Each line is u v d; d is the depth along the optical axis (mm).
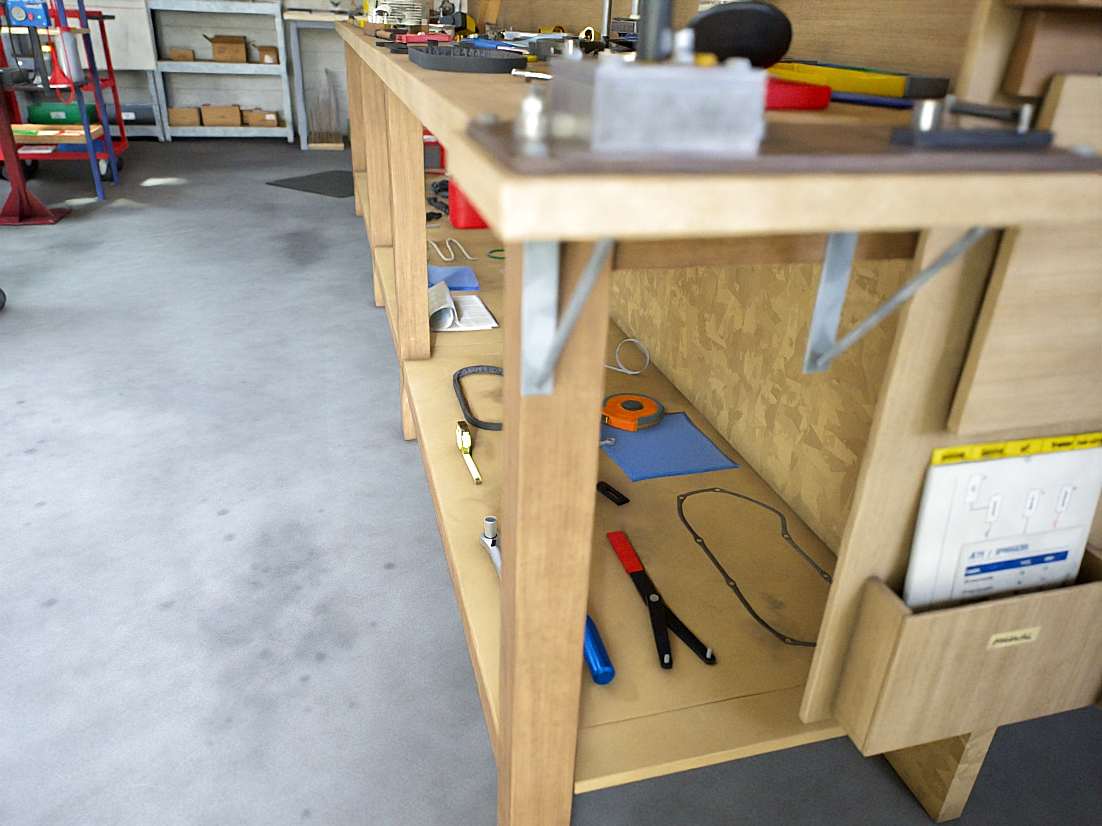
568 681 782
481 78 878
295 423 2022
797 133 483
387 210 2689
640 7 410
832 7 1143
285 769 1109
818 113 682
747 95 402
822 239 650
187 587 1443
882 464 710
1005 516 767
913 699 779
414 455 1903
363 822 1042
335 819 1044
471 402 1679
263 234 3648
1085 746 1204
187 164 5102
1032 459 751
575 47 1056
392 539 1599
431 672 1283
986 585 792
